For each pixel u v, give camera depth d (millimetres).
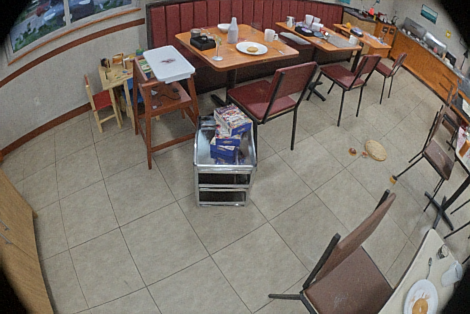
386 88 3263
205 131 1570
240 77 2588
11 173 1542
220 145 1407
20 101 1536
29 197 1432
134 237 1411
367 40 2550
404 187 1873
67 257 1206
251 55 1585
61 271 1124
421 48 3583
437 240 703
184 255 1378
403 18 4015
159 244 1406
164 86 1665
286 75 1344
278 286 1285
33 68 1460
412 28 3640
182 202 1632
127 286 1181
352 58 3890
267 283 1297
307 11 2873
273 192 1753
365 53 3984
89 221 1427
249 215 1612
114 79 1733
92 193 1582
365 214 1662
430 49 3385
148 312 1094
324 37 2042
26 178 1548
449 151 2400
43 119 1873
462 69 3064
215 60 1485
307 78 1526
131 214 1520
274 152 2023
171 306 1145
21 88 1470
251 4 2379
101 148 1887
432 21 3254
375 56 1859
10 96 1405
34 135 1881
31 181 1540
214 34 1807
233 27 1613
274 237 1513
